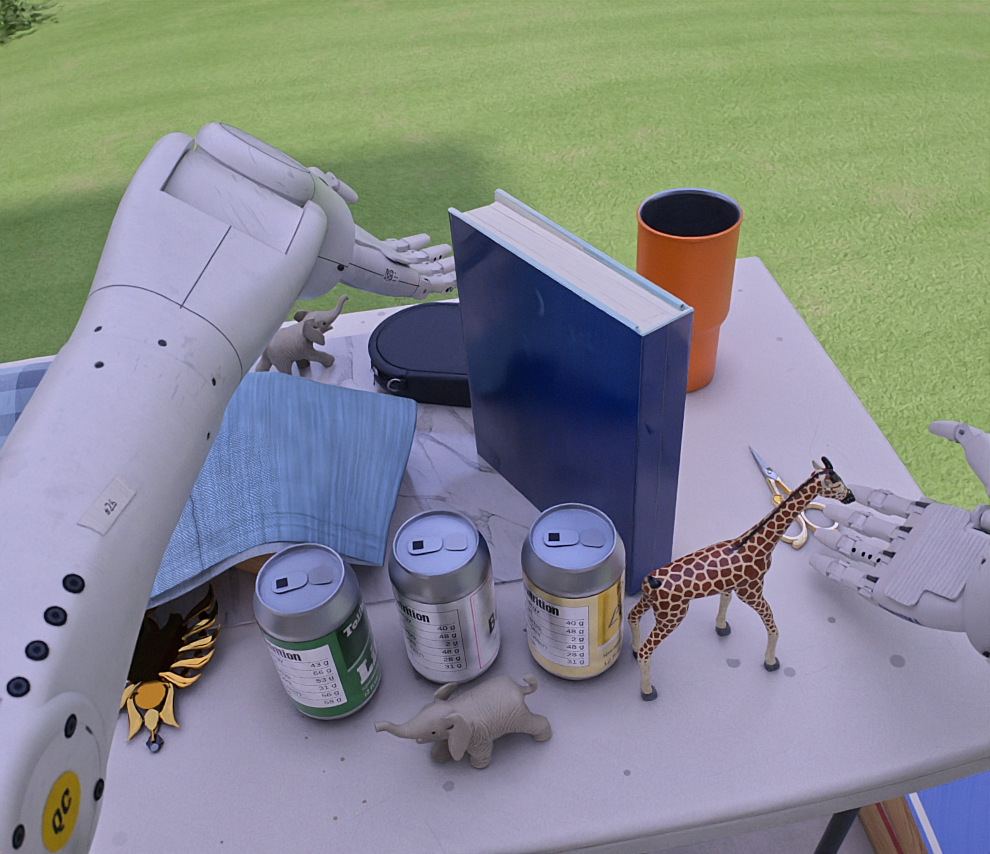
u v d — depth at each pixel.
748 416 0.803
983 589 0.460
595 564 0.535
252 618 0.673
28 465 0.341
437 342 0.860
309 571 0.552
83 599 0.314
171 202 0.429
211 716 0.615
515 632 0.648
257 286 0.436
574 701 0.602
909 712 0.573
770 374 0.845
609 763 0.567
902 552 0.569
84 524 0.331
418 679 0.625
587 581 0.538
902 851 1.115
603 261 0.569
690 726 0.582
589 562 0.541
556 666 0.596
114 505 0.344
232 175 0.468
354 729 0.599
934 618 0.520
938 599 0.517
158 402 0.377
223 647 0.658
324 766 0.580
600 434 0.592
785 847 1.216
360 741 0.592
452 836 0.539
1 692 0.277
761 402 0.816
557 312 0.569
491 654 0.608
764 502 0.724
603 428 0.585
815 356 0.860
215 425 0.412
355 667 0.572
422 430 0.820
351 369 0.899
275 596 0.540
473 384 0.730
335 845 0.540
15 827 0.258
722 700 0.594
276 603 0.536
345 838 0.543
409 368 0.835
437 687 0.619
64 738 0.291
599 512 0.567
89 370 0.373
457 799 0.557
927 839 1.051
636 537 0.619
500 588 0.679
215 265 0.427
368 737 0.594
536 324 0.599
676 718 0.587
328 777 0.574
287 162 0.528
